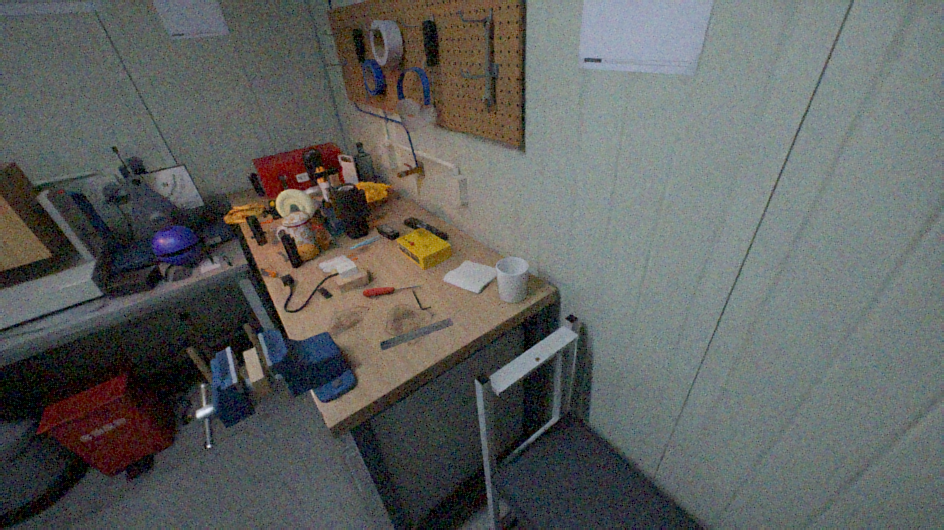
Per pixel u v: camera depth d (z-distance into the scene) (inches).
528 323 39.50
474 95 34.92
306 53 65.50
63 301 45.44
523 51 29.30
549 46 27.15
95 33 49.96
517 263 35.50
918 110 14.48
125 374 56.10
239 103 62.65
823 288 19.23
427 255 40.12
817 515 24.30
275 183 61.91
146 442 57.99
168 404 68.67
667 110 22.14
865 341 18.65
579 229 31.81
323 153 64.42
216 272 51.33
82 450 52.92
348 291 38.58
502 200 39.34
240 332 76.60
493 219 42.23
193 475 56.90
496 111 33.26
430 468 40.44
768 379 23.44
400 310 35.32
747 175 20.06
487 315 33.77
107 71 52.05
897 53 14.38
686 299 26.00
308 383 27.07
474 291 36.61
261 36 60.74
